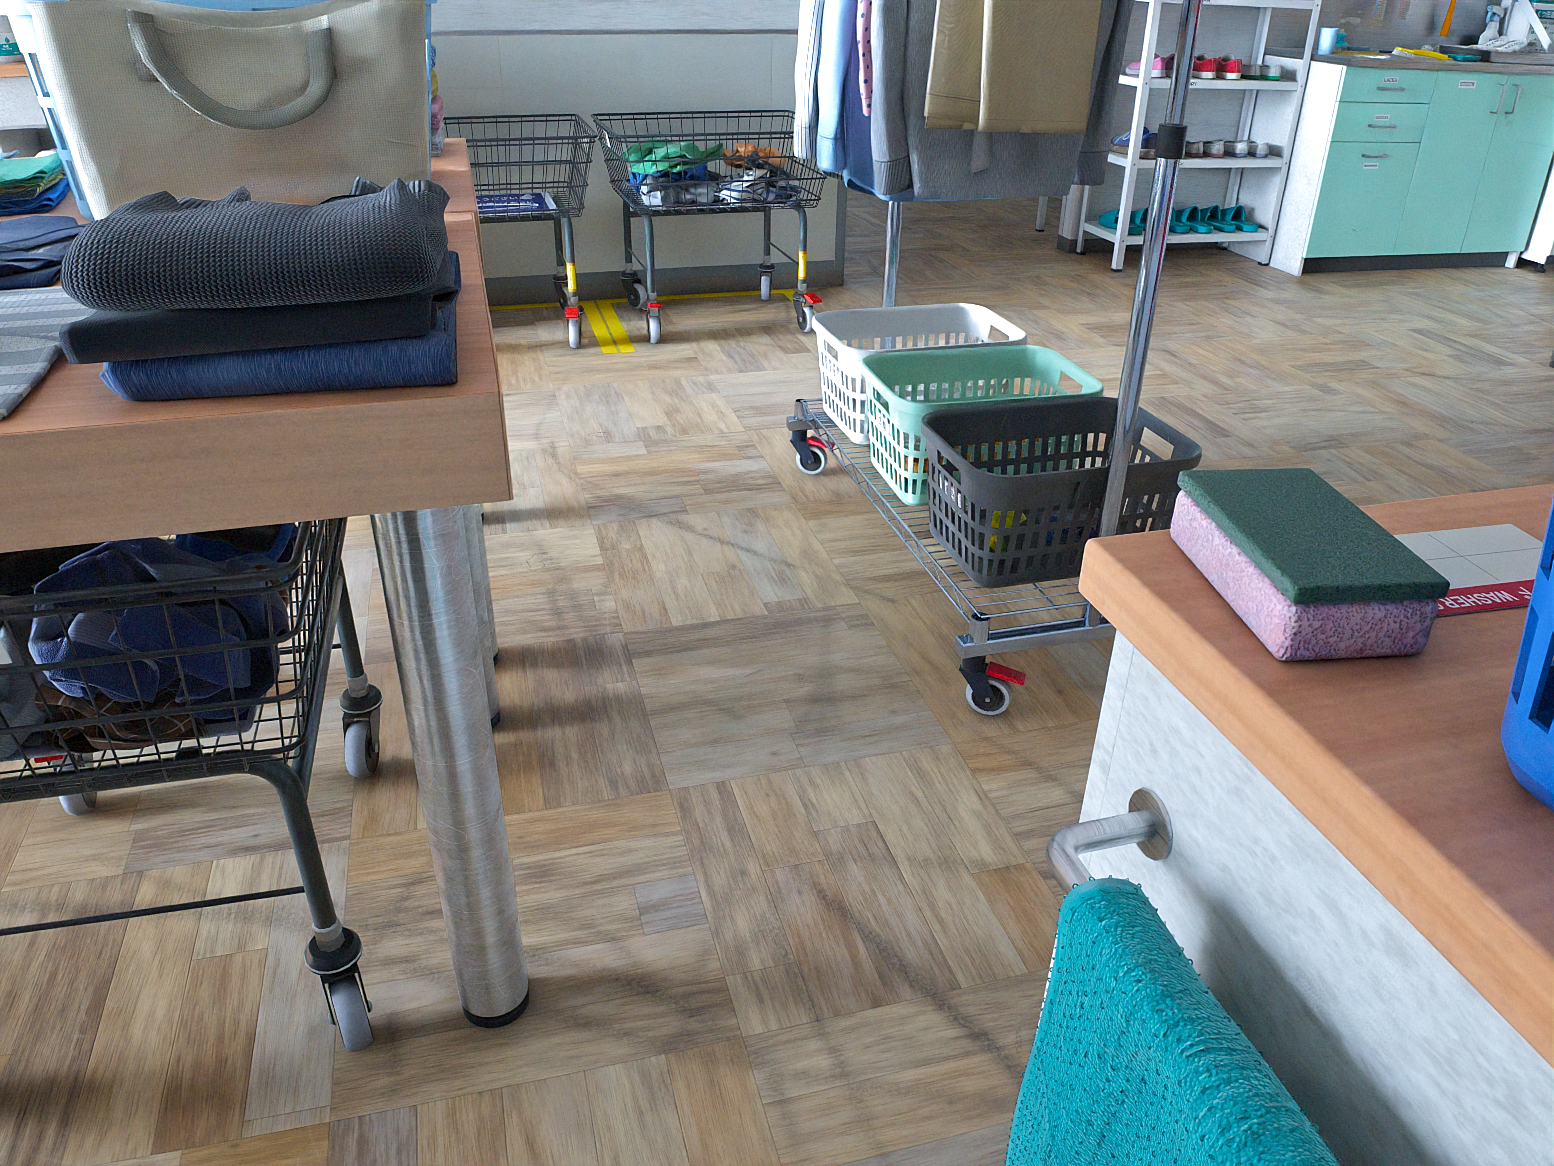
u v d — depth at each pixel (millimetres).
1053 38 1803
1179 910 495
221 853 1515
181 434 828
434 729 1066
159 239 801
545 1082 1216
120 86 1106
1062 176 2007
